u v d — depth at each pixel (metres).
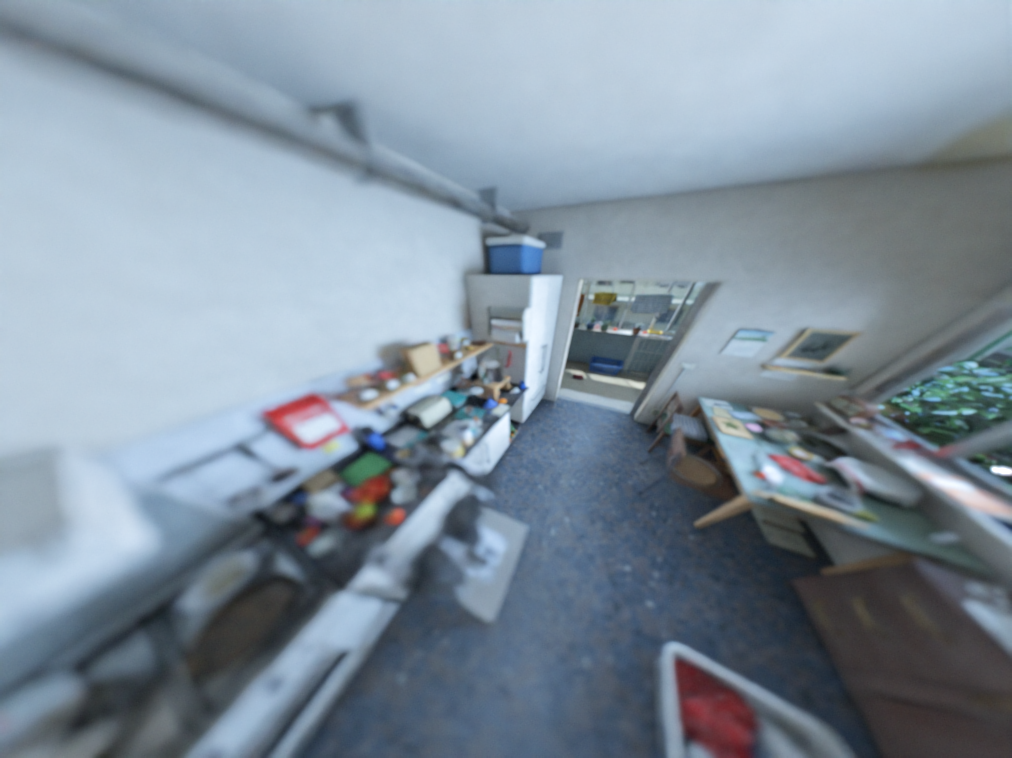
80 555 0.363
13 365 0.470
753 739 0.798
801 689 0.972
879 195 1.134
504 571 1.056
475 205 1.265
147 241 0.554
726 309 1.681
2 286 0.440
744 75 0.577
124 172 0.505
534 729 0.884
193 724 0.533
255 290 0.741
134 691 0.559
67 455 0.515
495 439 1.732
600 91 0.631
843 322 1.463
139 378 0.604
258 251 0.720
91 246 0.499
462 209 1.220
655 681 0.989
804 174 1.153
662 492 1.839
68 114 0.443
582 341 4.202
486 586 1.006
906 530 1.035
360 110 0.689
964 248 1.125
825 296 1.426
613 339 3.919
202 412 0.724
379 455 1.299
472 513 0.720
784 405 1.916
